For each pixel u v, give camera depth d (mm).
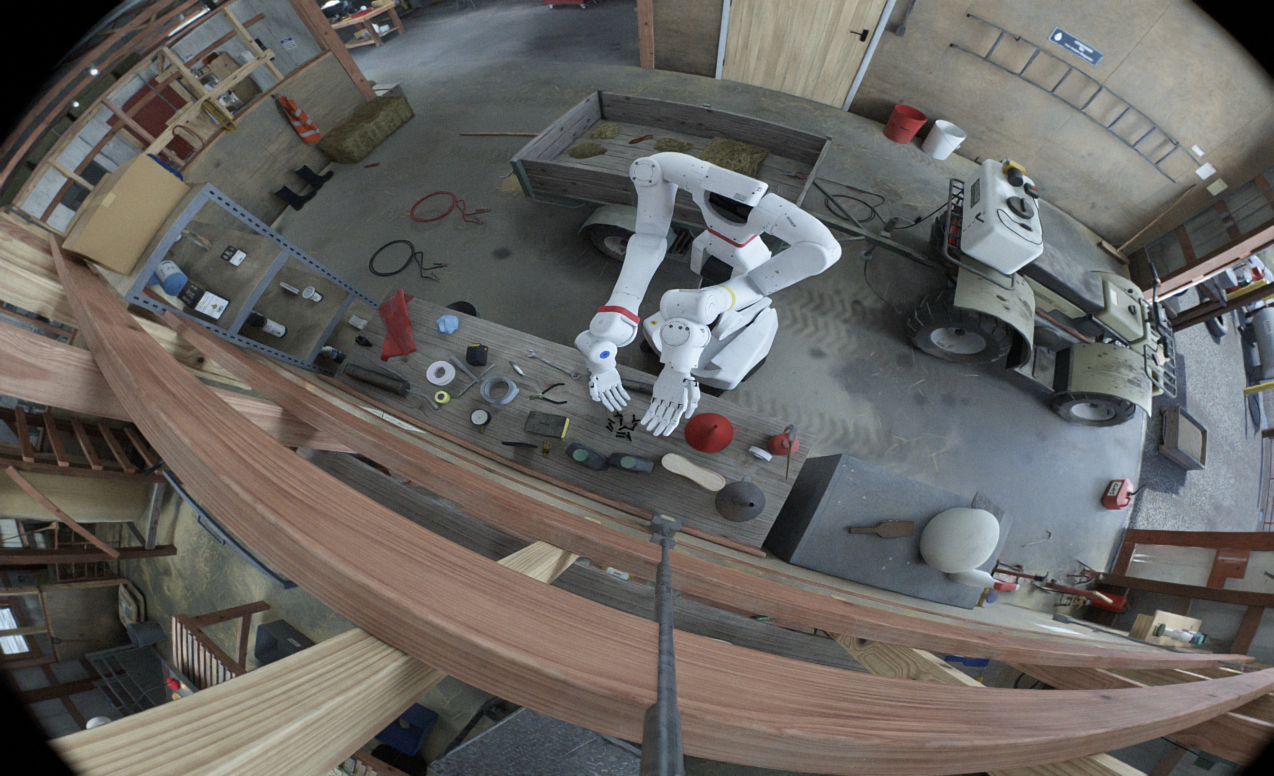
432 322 1443
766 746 162
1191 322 2108
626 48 3183
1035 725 172
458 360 1381
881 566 1221
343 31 4318
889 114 2701
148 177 446
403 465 594
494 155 2745
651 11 2221
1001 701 233
